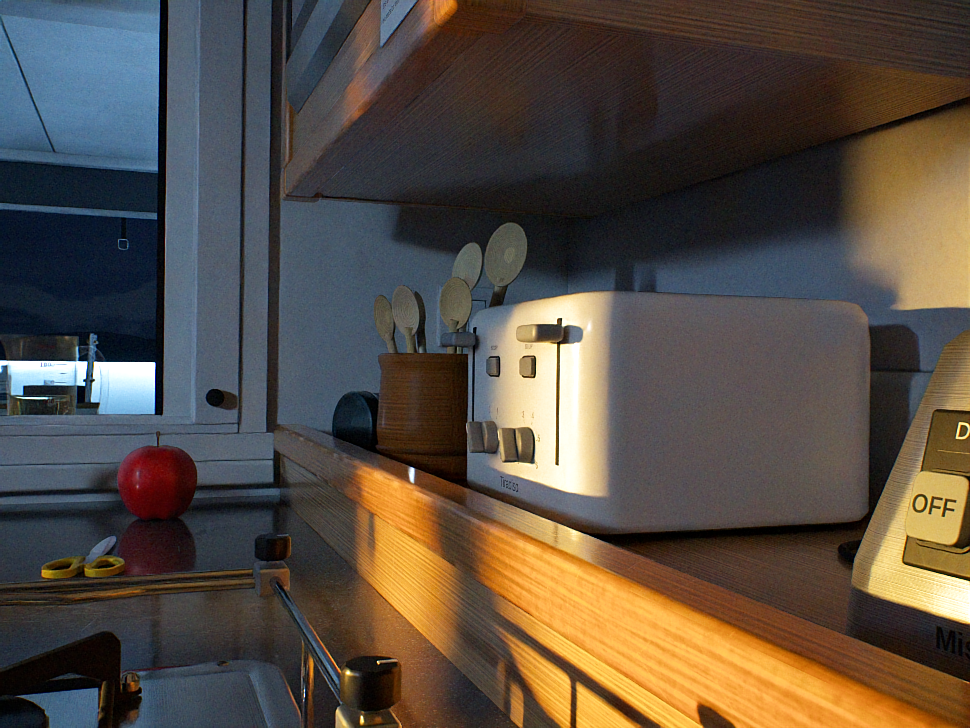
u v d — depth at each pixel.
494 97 0.693
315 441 0.933
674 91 0.673
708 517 0.642
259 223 1.187
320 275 1.224
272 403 1.204
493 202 1.138
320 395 1.225
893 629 0.337
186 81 1.220
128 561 0.792
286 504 1.123
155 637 0.575
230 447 1.176
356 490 0.735
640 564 0.365
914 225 0.743
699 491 0.640
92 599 0.460
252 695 0.457
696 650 0.287
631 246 1.171
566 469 0.636
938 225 0.721
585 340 0.625
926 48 0.618
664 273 1.096
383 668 0.283
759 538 0.658
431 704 0.467
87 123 4.091
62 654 0.407
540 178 0.990
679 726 0.310
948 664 0.315
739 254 0.959
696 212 1.035
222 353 1.169
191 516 1.027
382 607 0.652
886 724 0.215
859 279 0.799
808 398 0.669
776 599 0.484
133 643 0.562
